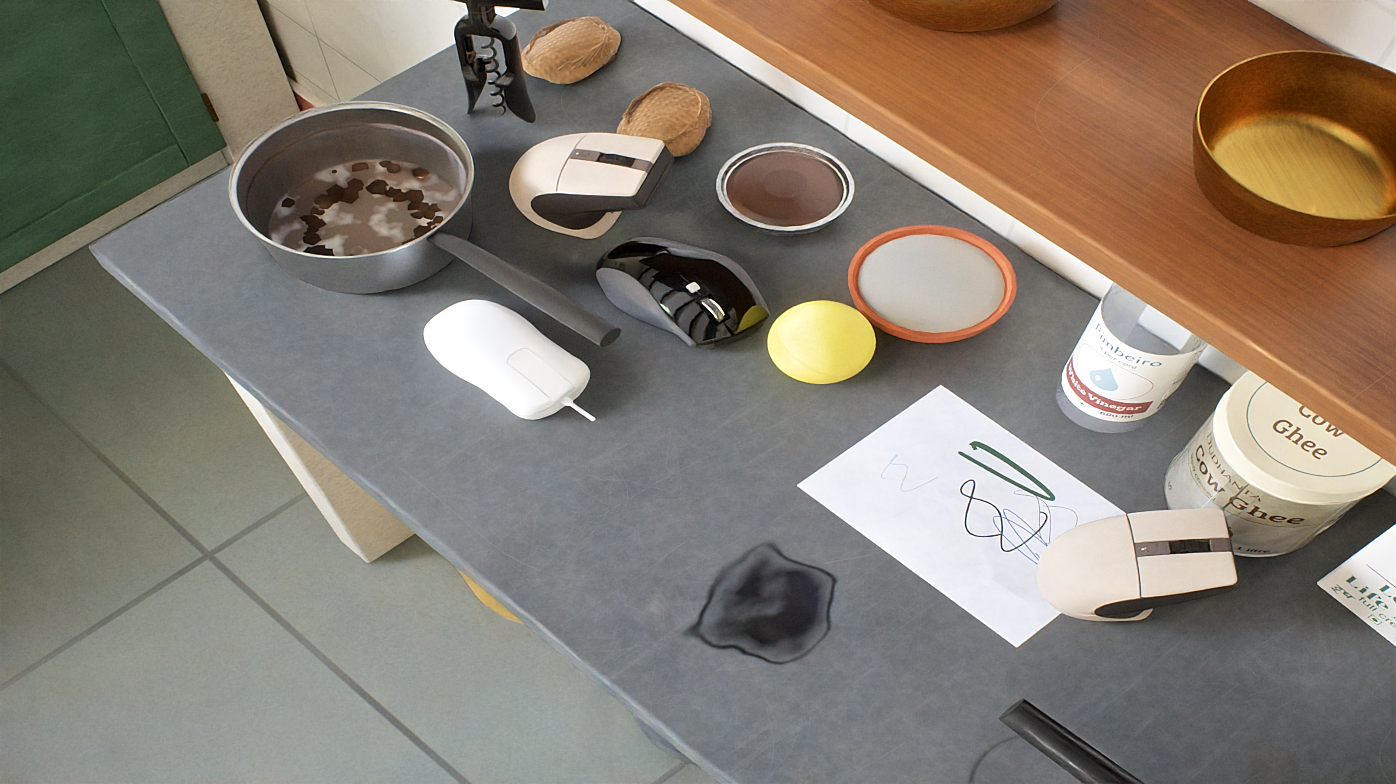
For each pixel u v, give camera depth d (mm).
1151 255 704
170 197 2102
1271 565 1006
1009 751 945
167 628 1796
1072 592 945
